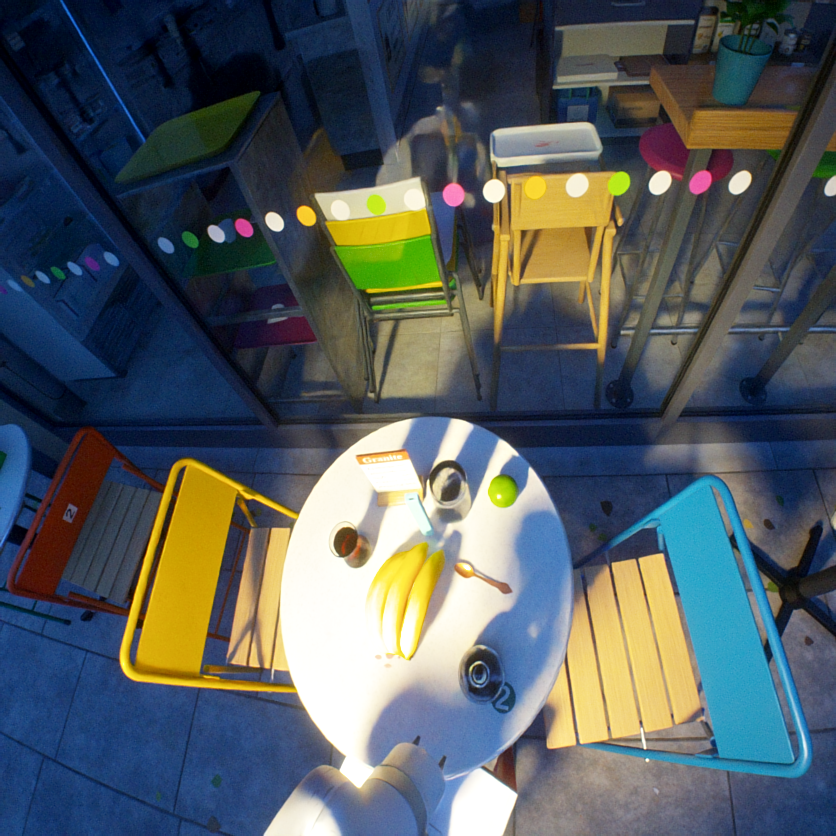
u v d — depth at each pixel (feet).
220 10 10.243
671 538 2.422
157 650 2.314
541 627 2.129
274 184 3.507
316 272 4.422
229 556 5.230
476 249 7.309
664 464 4.862
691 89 2.703
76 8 5.613
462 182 8.451
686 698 2.496
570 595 2.181
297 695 4.281
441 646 2.167
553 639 2.089
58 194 6.204
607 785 3.438
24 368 6.781
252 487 5.701
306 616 2.355
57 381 7.498
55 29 5.823
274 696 4.304
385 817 1.023
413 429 2.862
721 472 4.682
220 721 4.231
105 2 7.802
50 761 4.164
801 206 6.667
